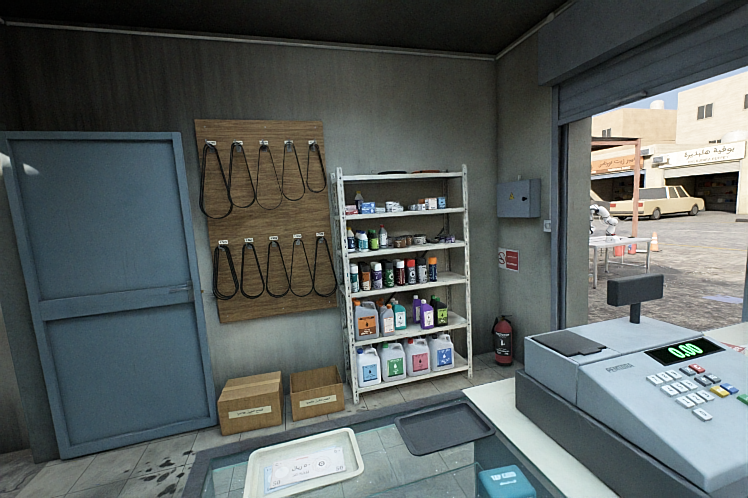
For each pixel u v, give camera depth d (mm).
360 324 2398
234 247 2381
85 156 1937
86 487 1827
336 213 2587
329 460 695
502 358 2866
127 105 2138
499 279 3091
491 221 3006
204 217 2334
